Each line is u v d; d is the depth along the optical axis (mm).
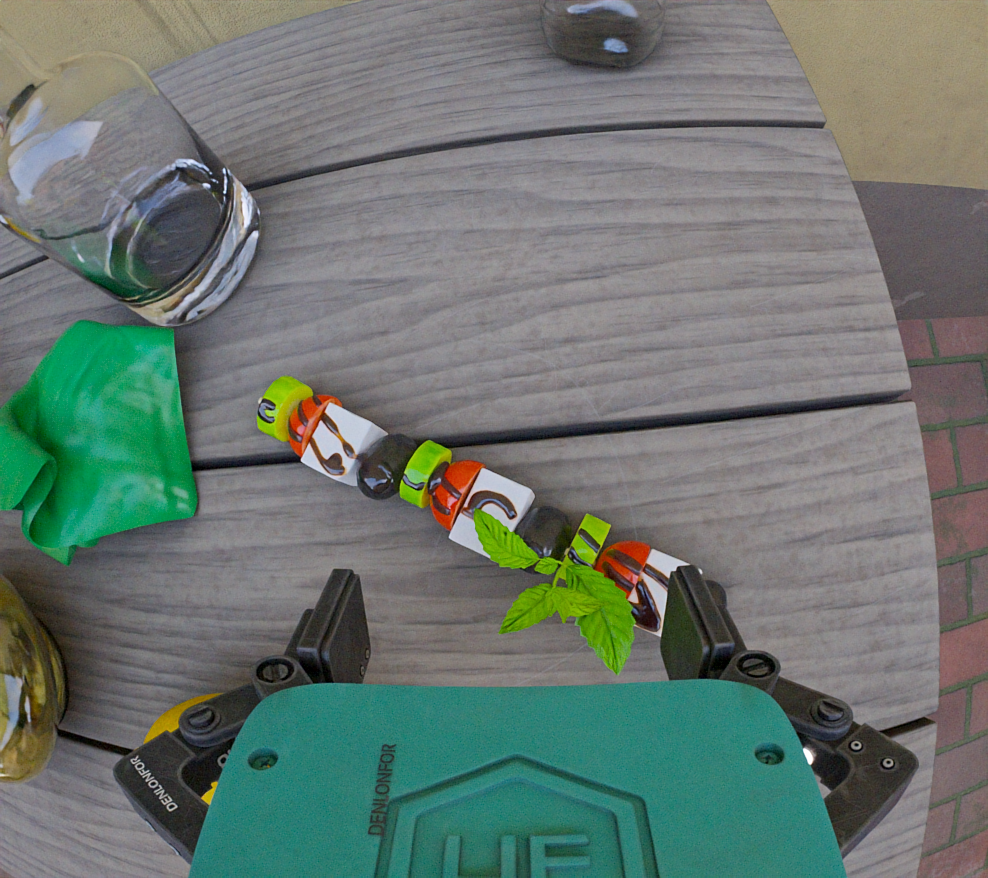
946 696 868
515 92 284
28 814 227
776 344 241
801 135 262
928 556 212
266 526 249
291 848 68
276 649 237
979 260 768
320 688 103
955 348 1015
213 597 245
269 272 277
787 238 250
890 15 340
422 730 93
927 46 363
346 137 290
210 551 250
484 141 284
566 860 67
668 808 75
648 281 253
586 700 100
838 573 217
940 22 330
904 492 220
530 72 287
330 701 100
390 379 257
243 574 246
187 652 241
